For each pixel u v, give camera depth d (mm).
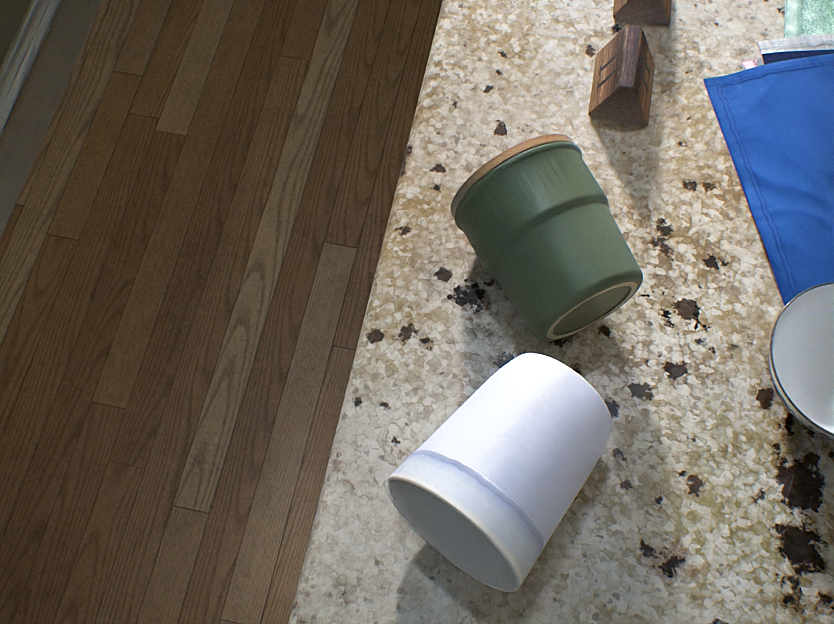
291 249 1667
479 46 687
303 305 1623
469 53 685
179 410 1551
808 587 535
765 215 624
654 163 646
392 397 582
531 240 544
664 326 599
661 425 573
